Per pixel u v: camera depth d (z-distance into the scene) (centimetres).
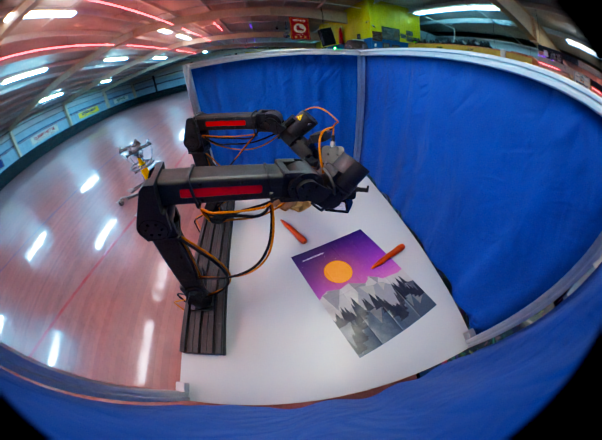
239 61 80.7
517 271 26.6
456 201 48.5
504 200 32.3
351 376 36.3
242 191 31.9
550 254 17.4
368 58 78.1
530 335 9.6
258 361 42.6
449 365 26.0
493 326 28.0
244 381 37.6
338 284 60.6
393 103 71.3
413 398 16.1
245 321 53.0
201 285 44.8
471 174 41.5
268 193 33.4
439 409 8.2
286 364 41.5
